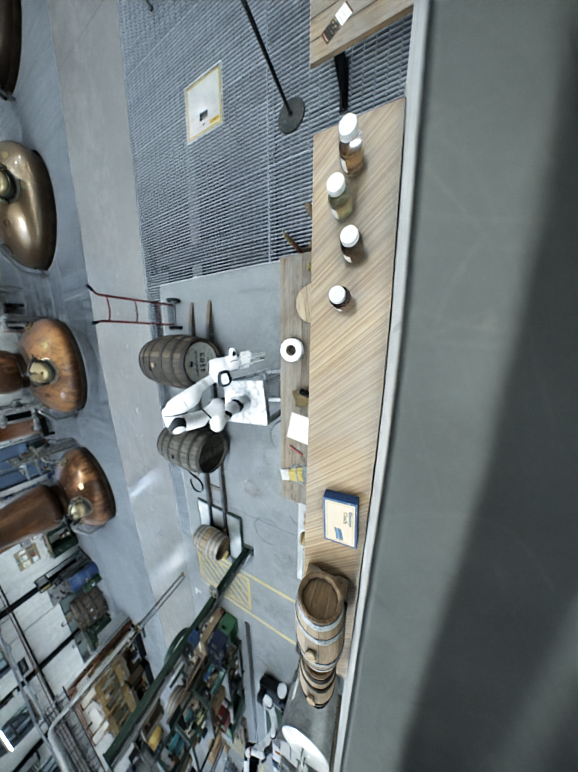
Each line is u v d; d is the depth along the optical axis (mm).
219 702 3912
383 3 1166
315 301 528
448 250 91
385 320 466
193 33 2168
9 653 7386
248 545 3454
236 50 2020
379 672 156
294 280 1346
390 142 395
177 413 1144
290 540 3006
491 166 79
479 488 103
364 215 442
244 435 2988
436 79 81
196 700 3519
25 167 3851
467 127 80
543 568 97
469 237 87
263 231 2508
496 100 75
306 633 530
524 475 94
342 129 345
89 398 5511
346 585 635
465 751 136
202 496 3775
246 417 1803
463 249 89
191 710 3440
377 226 436
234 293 2597
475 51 74
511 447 94
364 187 431
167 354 2264
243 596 3876
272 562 3287
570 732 104
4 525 4509
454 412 102
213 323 2843
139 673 7887
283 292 1396
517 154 75
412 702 148
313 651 526
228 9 1968
